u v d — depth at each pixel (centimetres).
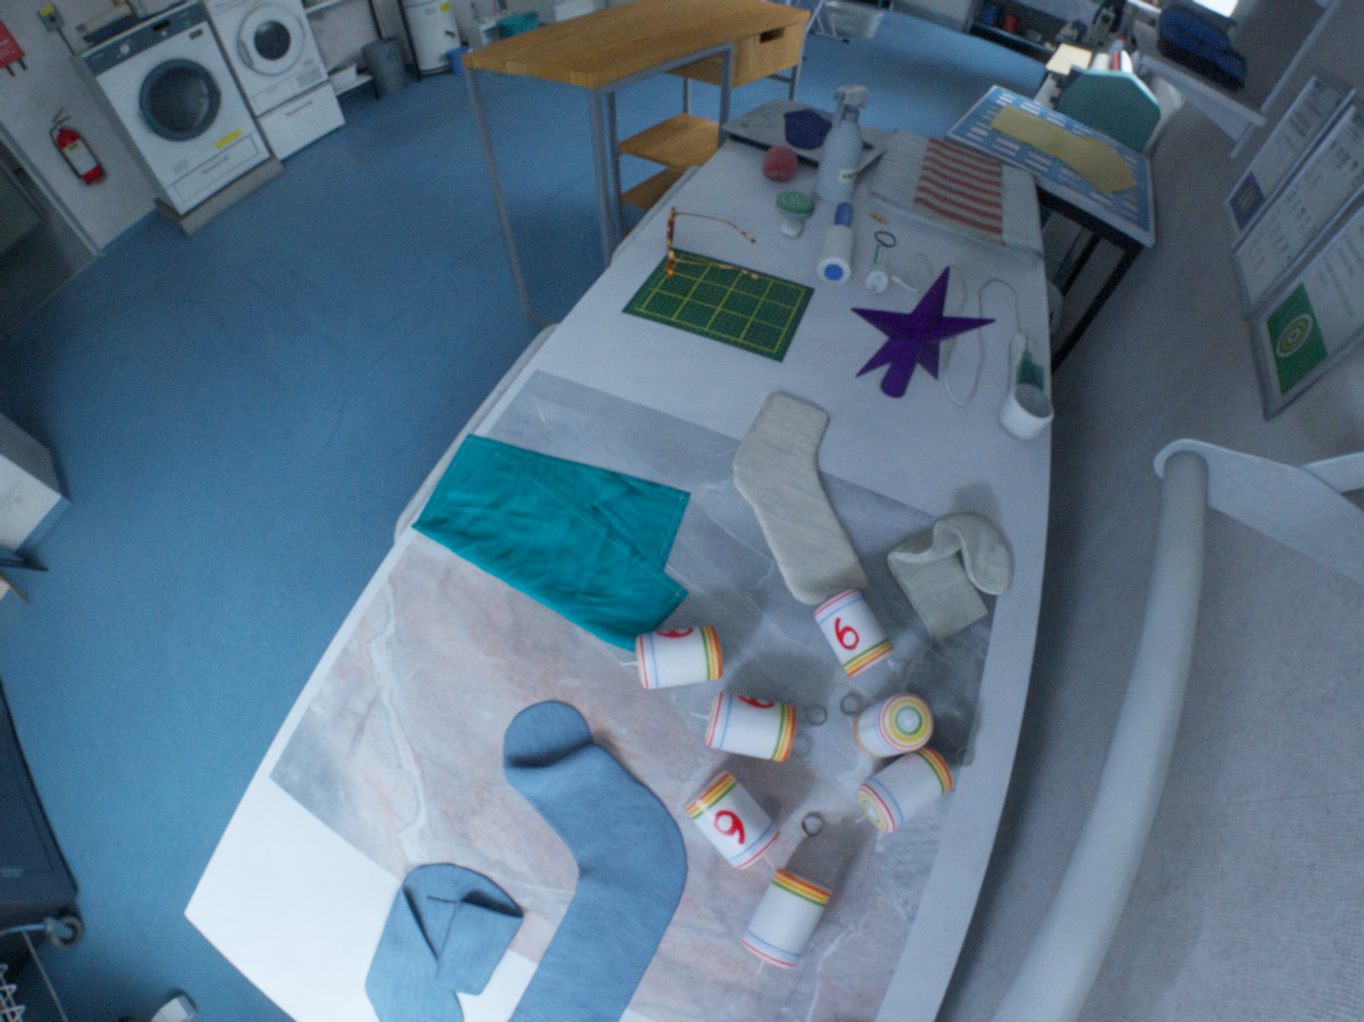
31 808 97.0
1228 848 24.3
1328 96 40.1
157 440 172.7
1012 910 42.7
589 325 73.2
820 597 51.6
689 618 53.2
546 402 66.3
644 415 65.3
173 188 231.0
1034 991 14.4
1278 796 22.7
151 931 91.1
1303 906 16.8
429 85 347.8
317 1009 33.3
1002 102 132.6
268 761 44.6
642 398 66.7
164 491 160.6
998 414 66.5
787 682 50.0
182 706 123.7
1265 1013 14.9
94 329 215.5
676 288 76.7
